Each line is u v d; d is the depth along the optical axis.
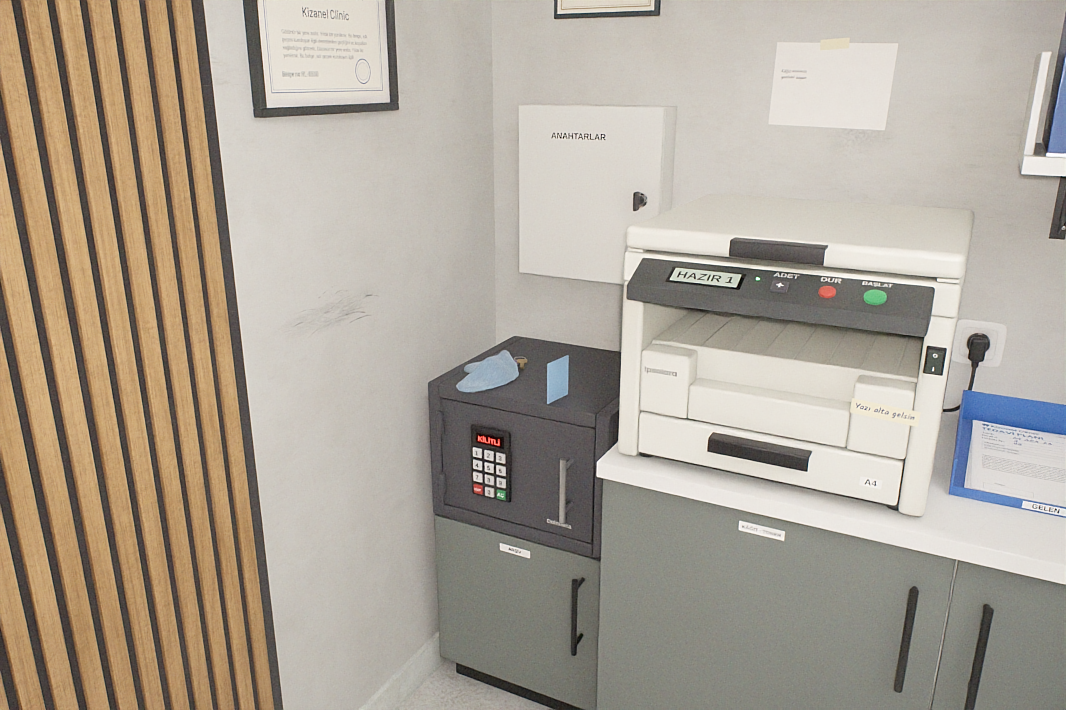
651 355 1.334
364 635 1.756
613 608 1.492
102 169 1.068
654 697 1.504
